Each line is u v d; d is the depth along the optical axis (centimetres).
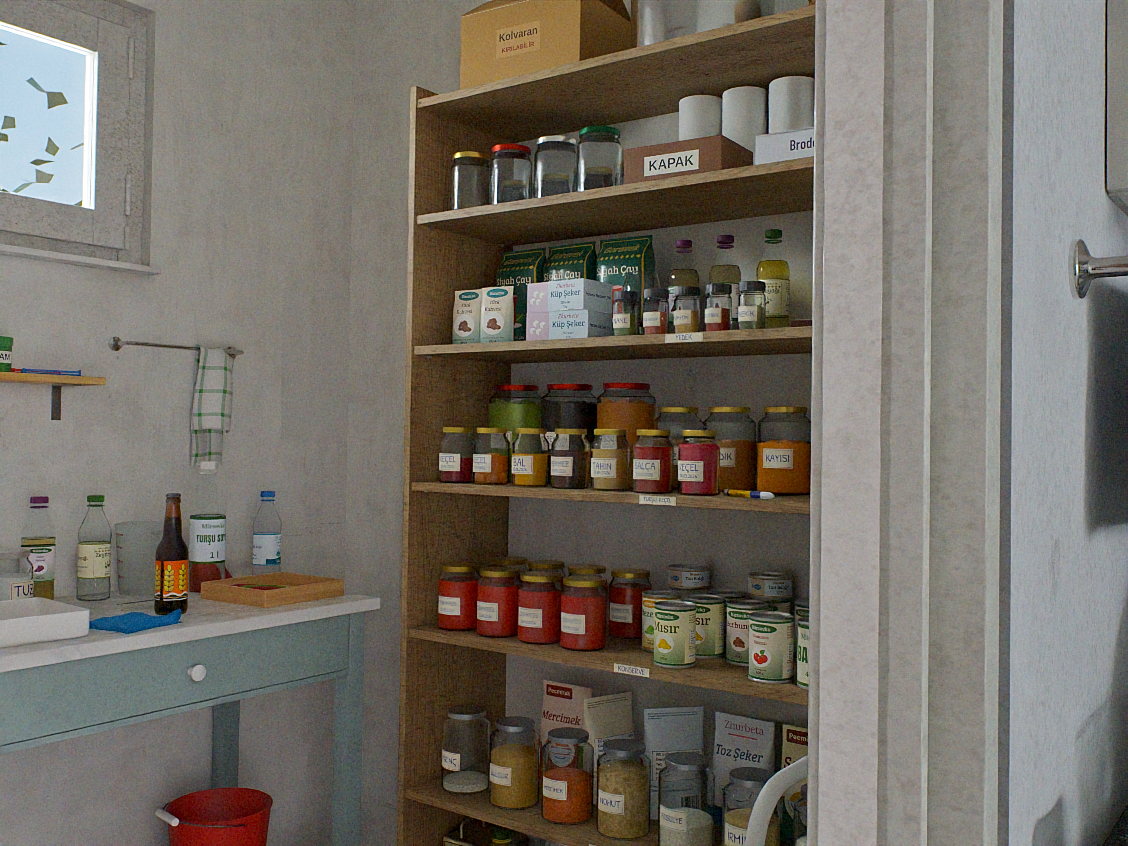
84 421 227.9
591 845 197.3
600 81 209.7
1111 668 98.1
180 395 246.7
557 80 209.5
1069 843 83.2
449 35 269.4
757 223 217.4
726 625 207.5
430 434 232.0
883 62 68.6
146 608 210.7
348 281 288.2
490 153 248.2
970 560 64.6
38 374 209.3
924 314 65.5
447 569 224.5
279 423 269.6
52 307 222.3
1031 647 73.1
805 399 210.2
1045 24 76.5
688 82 209.5
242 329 260.5
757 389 216.4
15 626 172.3
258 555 243.2
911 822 65.1
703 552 222.8
